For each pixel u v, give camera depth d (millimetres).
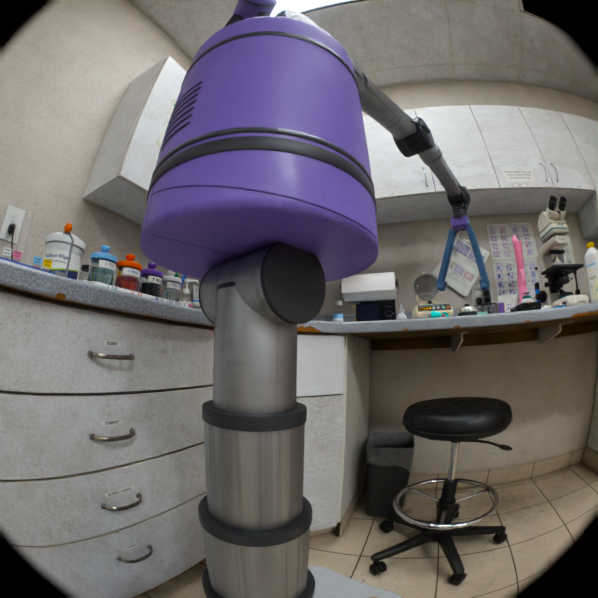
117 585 305
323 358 965
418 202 1358
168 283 815
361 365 1289
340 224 251
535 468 990
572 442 914
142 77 1052
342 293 1524
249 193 222
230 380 290
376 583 566
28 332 345
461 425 651
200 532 631
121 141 920
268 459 263
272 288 279
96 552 320
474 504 955
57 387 384
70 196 913
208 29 1305
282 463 269
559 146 963
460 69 1461
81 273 976
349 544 843
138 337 580
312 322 955
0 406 264
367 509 1080
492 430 619
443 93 1621
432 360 1403
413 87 1725
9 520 163
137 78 1081
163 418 614
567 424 969
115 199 1014
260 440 265
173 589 485
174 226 253
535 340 1177
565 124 936
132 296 548
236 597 209
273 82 252
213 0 1066
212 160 232
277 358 299
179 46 1413
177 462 626
